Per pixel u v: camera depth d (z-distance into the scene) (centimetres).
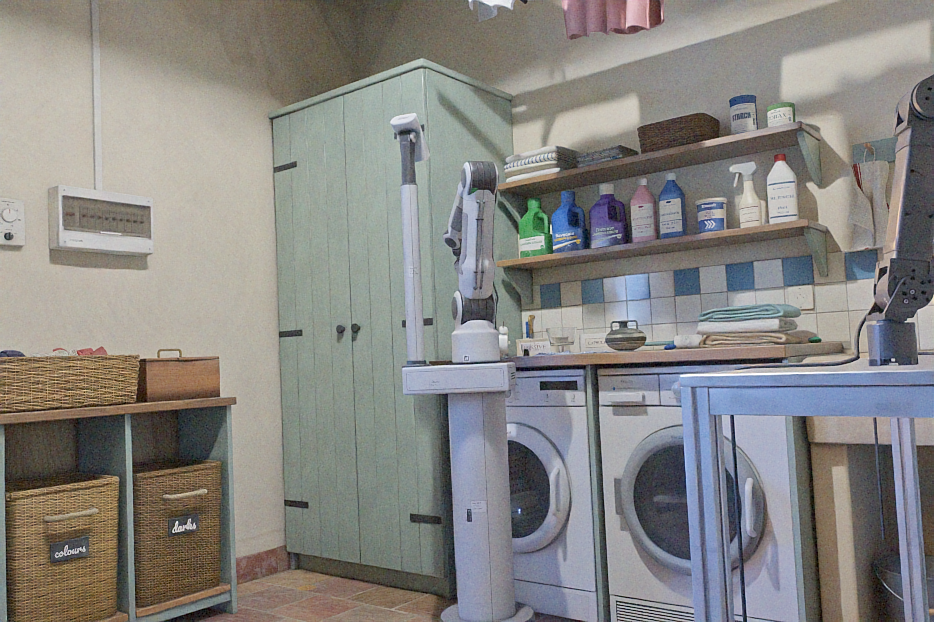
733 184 295.1
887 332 109.3
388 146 320.7
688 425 109.2
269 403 356.6
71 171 293.9
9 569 239.1
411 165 241.1
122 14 314.2
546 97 346.1
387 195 320.6
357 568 334.9
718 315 264.6
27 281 279.0
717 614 106.1
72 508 252.9
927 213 109.4
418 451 308.2
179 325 324.2
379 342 322.0
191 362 294.2
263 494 350.6
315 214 347.1
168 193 324.5
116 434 271.2
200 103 339.4
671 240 284.7
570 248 317.5
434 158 311.8
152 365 282.0
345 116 336.5
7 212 271.1
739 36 294.6
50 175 287.8
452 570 302.8
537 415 277.5
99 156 300.9
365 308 327.3
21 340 276.0
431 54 387.2
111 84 308.6
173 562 279.5
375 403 322.8
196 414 311.4
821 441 223.4
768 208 287.1
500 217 344.2
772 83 286.9
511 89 357.6
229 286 344.4
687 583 243.1
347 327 333.6
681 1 308.8
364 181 328.9
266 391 355.8
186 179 331.5
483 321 241.2
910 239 109.6
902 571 177.8
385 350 319.8
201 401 287.3
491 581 231.2
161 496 277.0
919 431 208.5
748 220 276.1
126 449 267.6
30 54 285.3
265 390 355.4
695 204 288.7
